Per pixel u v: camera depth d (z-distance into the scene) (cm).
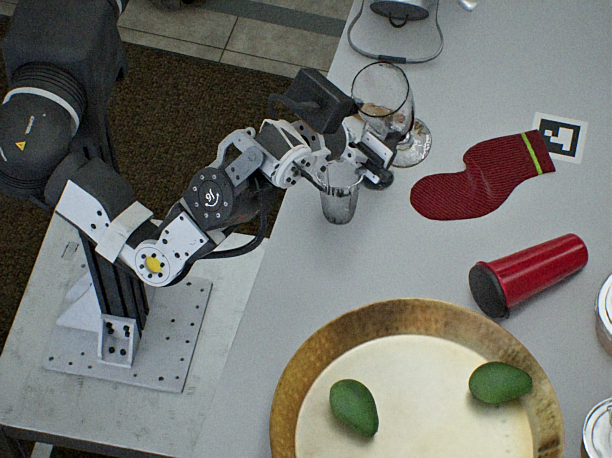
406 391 188.4
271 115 151.4
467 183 207.4
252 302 196.8
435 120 215.2
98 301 221.7
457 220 204.4
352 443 184.1
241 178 149.9
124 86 324.1
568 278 198.5
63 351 229.0
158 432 221.5
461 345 192.2
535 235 202.8
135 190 306.8
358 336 191.9
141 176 309.0
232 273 238.5
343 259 200.8
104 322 225.6
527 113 215.8
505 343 188.5
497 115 215.7
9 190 166.0
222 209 152.2
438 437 184.4
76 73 168.0
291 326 194.5
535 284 191.7
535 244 201.9
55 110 164.5
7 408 224.2
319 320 195.0
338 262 200.5
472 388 184.7
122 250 162.9
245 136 149.6
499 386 182.8
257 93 322.4
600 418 181.1
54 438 223.6
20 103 163.4
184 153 312.6
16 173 161.8
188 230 156.6
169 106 320.5
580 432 184.7
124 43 332.2
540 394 184.7
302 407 187.1
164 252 159.4
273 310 196.0
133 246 162.2
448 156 211.2
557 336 193.1
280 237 203.1
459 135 213.5
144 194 306.2
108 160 192.6
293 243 202.4
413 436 184.5
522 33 225.3
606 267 199.5
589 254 200.8
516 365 187.8
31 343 231.0
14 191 165.9
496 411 186.5
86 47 166.4
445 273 199.2
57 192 163.0
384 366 190.6
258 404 187.6
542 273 192.0
